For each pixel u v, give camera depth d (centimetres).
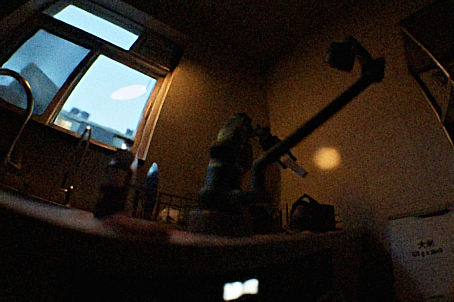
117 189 28.6
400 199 59.0
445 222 25.8
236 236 29.4
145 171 71.6
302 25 141.8
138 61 101.2
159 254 15.1
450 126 46.8
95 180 56.1
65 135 50.5
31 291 6.9
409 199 55.5
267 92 172.2
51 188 42.7
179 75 104.2
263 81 177.6
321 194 94.3
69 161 51.1
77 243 10.6
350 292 44.1
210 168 39.4
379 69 27.8
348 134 92.4
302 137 31.8
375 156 75.6
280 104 150.7
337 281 40.0
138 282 14.0
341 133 96.4
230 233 29.2
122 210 28.7
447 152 46.2
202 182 89.0
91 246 11.3
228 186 36.5
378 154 74.6
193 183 85.4
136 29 111.1
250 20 143.1
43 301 7.3
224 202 32.5
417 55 55.0
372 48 90.4
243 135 52.0
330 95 110.9
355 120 91.0
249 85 155.2
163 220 55.5
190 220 32.7
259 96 159.6
